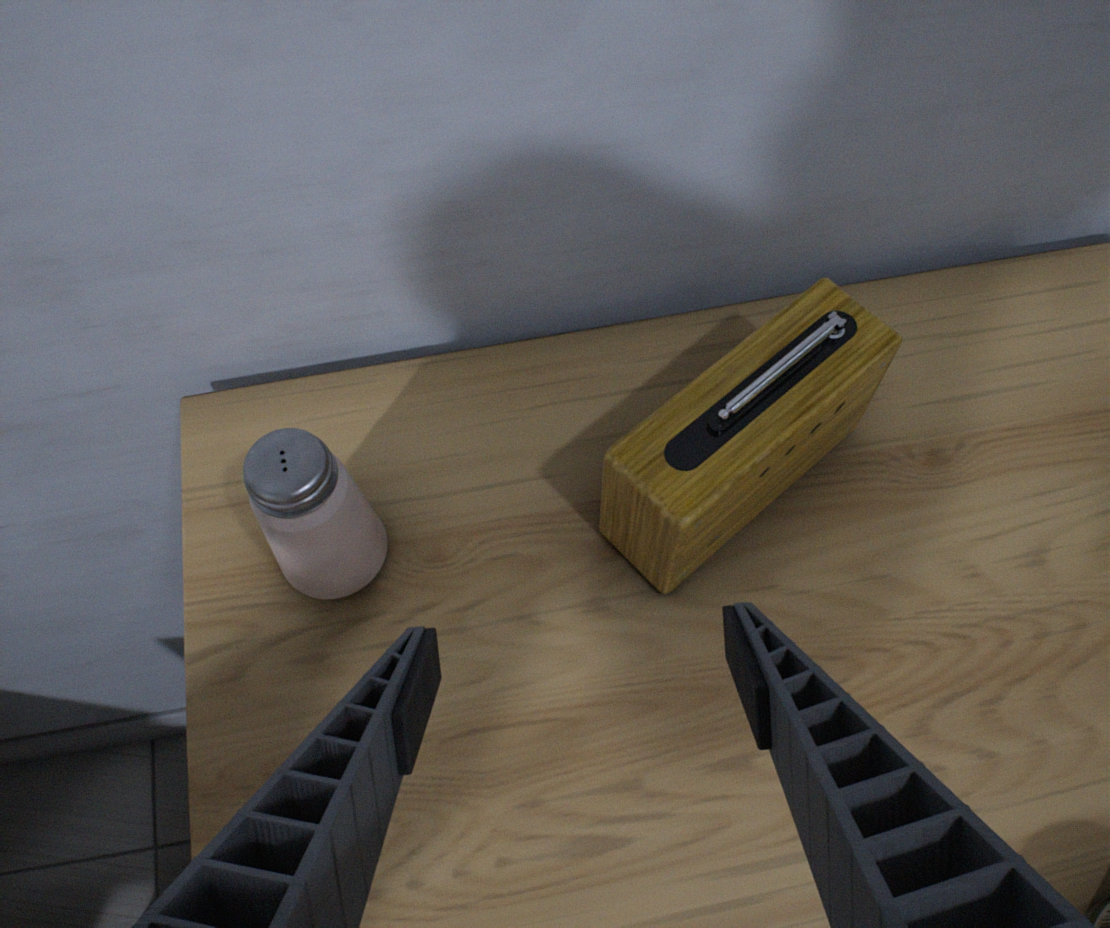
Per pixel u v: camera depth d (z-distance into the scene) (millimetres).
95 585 812
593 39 427
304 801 120
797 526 529
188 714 483
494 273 555
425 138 457
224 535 528
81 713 1103
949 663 493
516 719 481
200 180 452
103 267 489
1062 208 610
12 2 354
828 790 106
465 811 461
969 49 474
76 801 1172
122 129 417
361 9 390
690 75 456
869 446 552
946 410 563
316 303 547
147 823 1160
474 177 486
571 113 461
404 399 569
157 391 590
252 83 411
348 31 398
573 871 448
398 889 445
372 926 437
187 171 446
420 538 527
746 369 463
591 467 547
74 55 380
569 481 543
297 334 569
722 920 438
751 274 607
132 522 729
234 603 510
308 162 456
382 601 510
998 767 468
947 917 88
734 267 596
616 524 492
